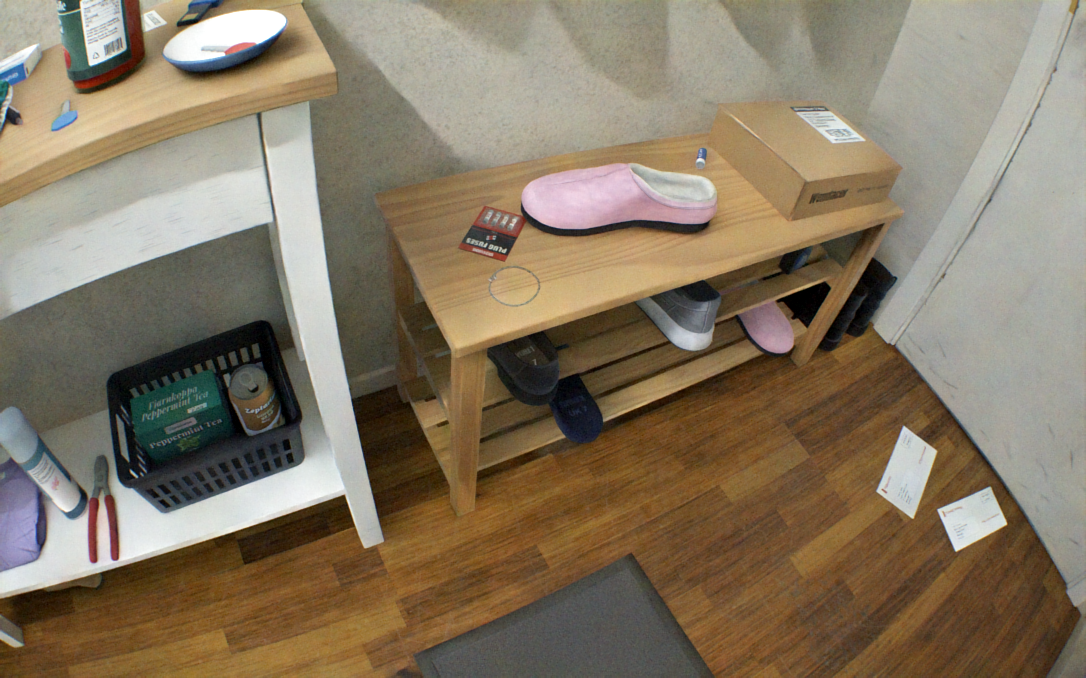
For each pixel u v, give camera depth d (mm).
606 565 1004
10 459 671
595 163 943
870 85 1229
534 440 1061
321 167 775
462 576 958
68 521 668
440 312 703
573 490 1090
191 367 787
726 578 1009
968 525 1117
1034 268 1017
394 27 676
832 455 1208
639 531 1053
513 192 866
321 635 852
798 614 971
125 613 784
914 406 1328
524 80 833
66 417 799
